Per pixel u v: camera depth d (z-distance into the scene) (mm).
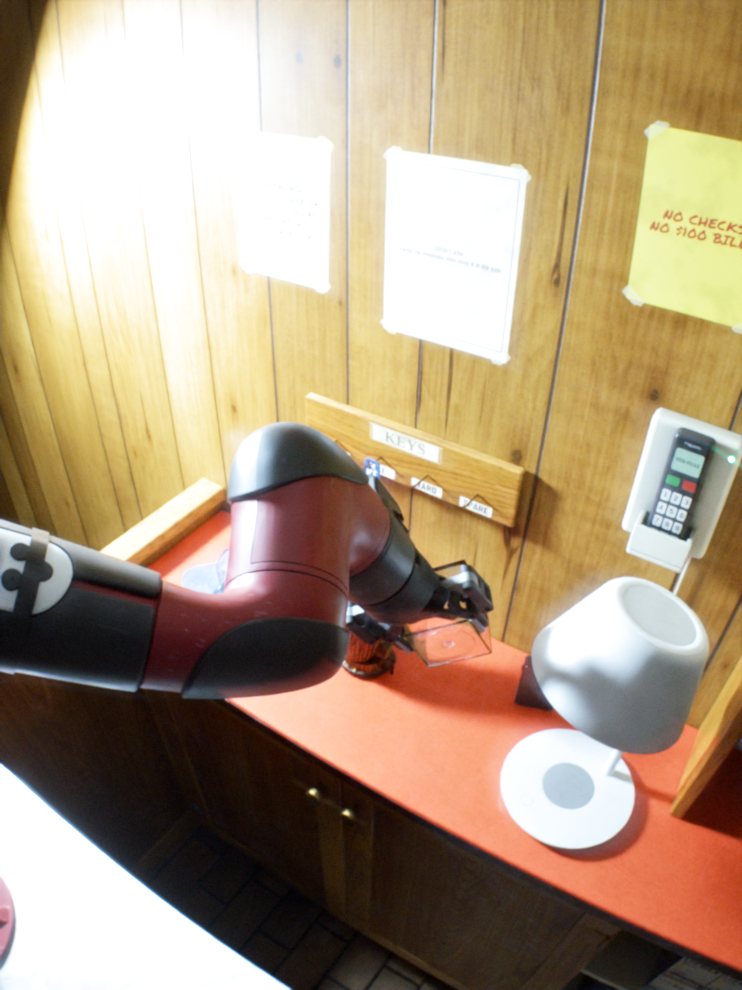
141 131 978
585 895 762
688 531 779
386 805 903
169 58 874
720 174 585
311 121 813
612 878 778
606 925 802
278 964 1424
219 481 1336
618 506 857
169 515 1260
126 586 381
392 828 994
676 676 627
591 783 877
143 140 986
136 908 790
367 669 1037
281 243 943
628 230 673
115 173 1060
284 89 807
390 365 953
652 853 802
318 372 1037
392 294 885
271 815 1273
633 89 590
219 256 1027
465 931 1079
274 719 983
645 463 769
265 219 936
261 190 912
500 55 643
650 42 554
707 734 843
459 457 944
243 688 409
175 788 1577
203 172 955
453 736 963
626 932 1051
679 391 733
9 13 995
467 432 937
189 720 1237
